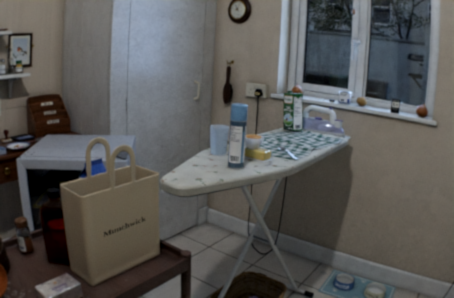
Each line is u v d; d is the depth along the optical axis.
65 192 0.815
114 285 0.850
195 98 2.507
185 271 0.981
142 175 1.002
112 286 0.845
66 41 2.170
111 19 1.856
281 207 2.476
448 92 1.697
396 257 2.018
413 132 1.861
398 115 1.874
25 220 0.913
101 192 0.814
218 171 1.233
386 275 2.055
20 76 1.829
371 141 2.026
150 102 2.208
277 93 2.361
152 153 2.304
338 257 2.249
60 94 2.274
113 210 0.852
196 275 2.156
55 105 2.166
